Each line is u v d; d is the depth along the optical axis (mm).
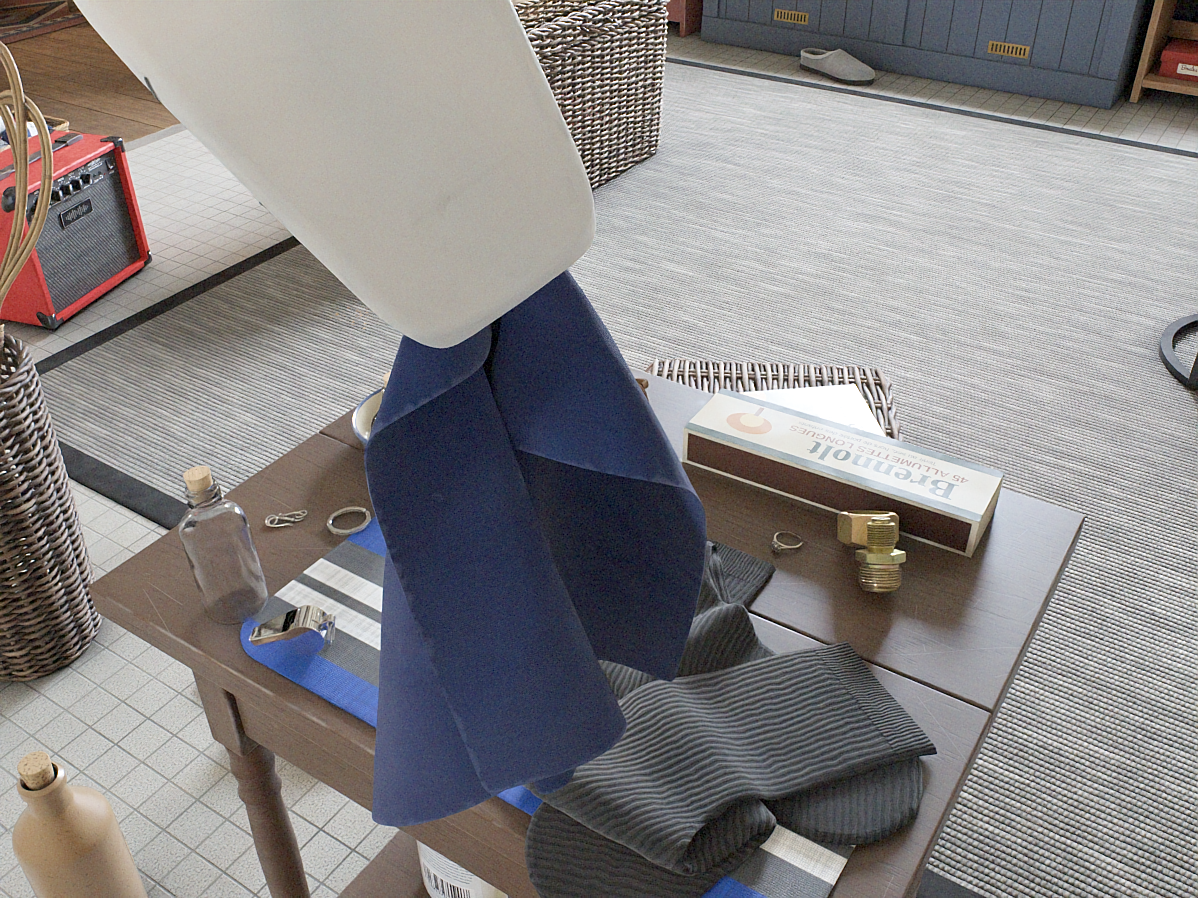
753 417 817
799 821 561
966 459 1839
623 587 395
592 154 2713
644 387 849
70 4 4290
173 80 142
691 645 643
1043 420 1930
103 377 2074
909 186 2785
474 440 299
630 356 2118
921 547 743
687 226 2598
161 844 1257
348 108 150
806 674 637
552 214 170
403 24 147
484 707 330
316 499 791
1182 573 1606
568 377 295
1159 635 1505
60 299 2241
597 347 294
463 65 152
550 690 332
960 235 2548
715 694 625
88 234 2282
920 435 1896
